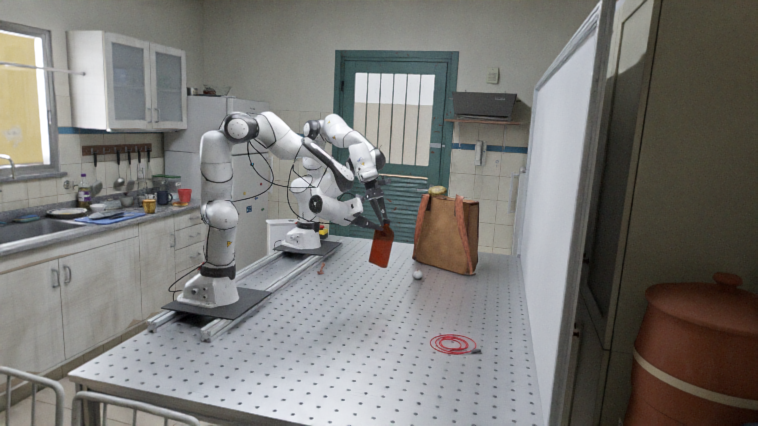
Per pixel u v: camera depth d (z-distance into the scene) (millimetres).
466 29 3841
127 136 3720
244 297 1870
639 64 1075
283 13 4235
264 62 4357
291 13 4215
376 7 4007
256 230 4370
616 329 1134
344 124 2330
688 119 1026
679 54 1012
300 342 1621
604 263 1273
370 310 1927
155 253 3407
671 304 864
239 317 1756
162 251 3474
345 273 2377
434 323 1833
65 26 3134
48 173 3086
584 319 1439
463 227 2353
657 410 878
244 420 1246
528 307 2001
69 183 3245
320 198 1758
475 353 1608
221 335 1641
